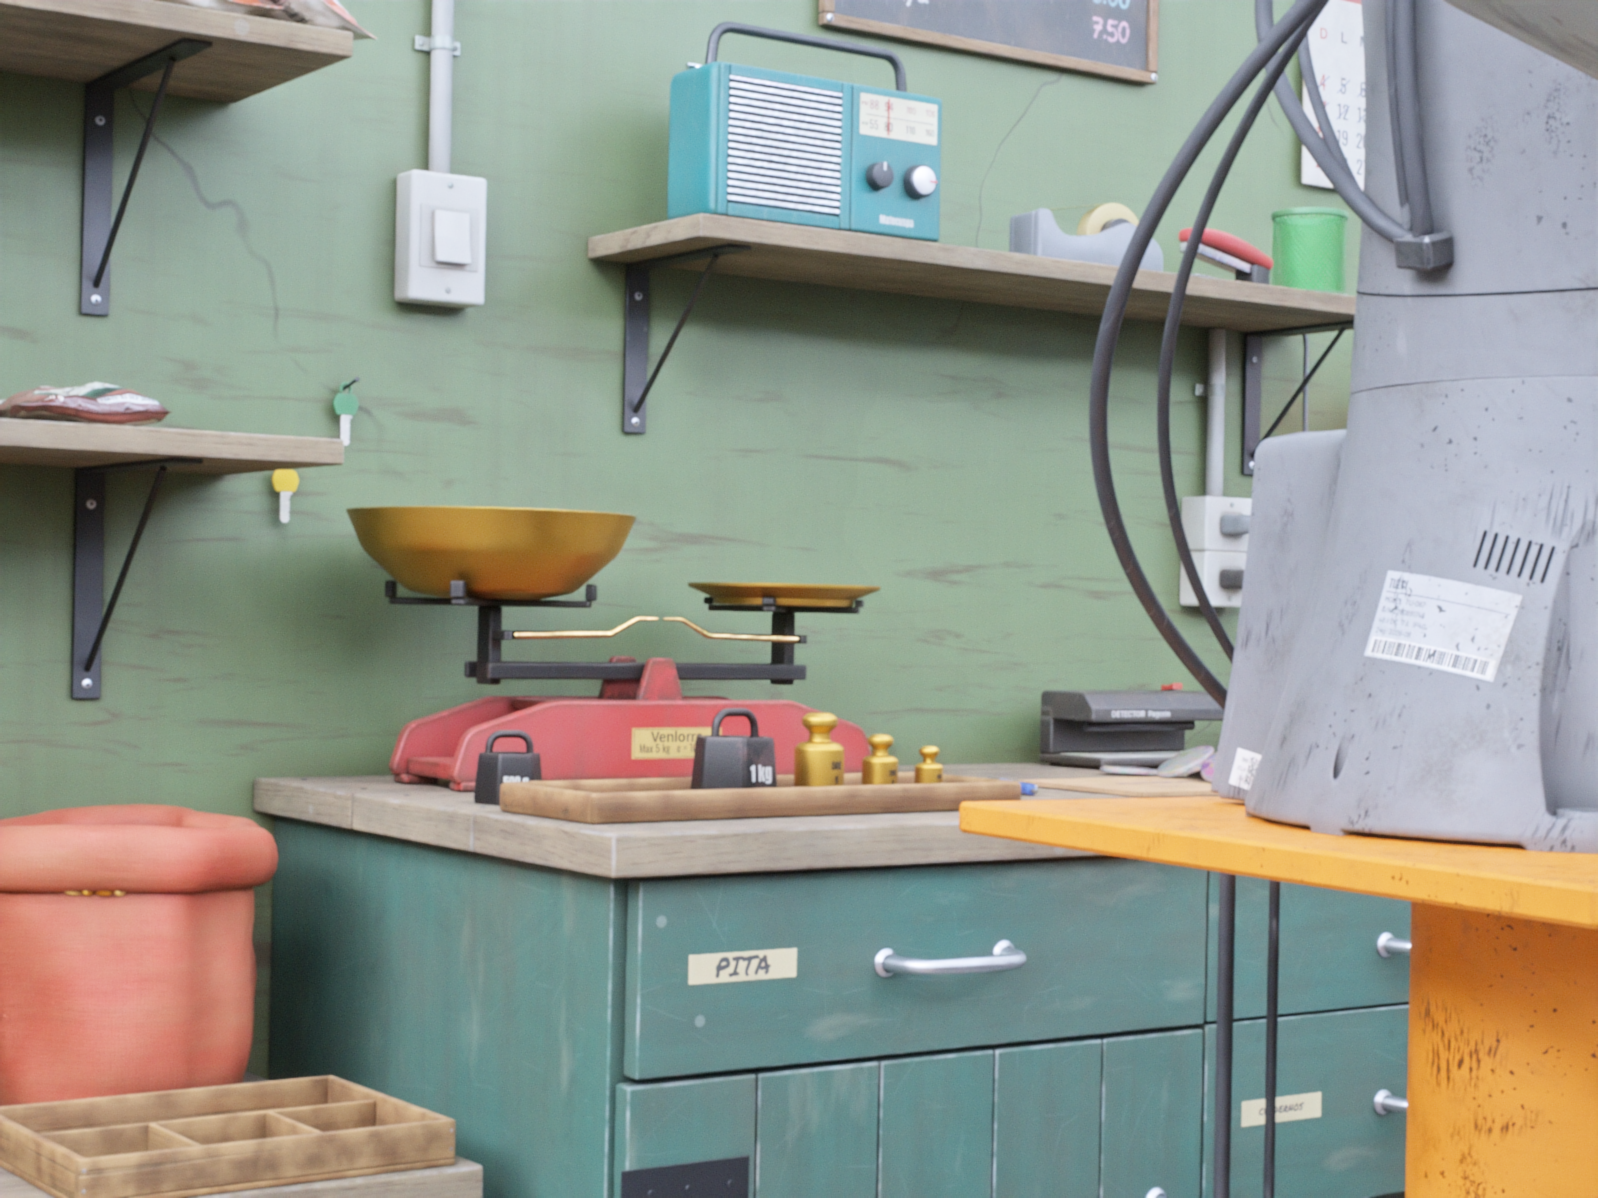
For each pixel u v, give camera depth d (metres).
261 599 2.233
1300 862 0.829
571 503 2.408
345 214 2.276
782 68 2.541
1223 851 0.863
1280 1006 2.099
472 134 2.347
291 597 2.249
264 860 1.974
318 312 2.262
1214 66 2.874
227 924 1.964
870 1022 1.863
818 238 2.321
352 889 2.103
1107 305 0.945
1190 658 1.041
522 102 2.376
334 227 2.270
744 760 1.909
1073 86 2.756
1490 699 0.854
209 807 2.207
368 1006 2.073
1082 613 2.767
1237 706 1.029
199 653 2.201
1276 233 2.777
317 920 2.158
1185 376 2.851
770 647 2.537
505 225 2.367
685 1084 1.773
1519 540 0.864
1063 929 1.966
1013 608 2.712
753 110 2.329
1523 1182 0.893
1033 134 2.725
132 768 2.168
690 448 2.483
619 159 2.436
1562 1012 0.888
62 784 2.134
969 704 2.679
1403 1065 2.182
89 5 1.897
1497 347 0.877
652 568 2.459
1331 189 2.980
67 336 2.134
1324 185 2.956
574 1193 1.794
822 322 2.570
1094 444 0.977
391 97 2.301
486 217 2.356
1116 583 2.795
